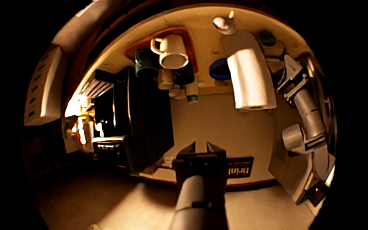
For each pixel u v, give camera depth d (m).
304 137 0.066
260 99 0.139
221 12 0.059
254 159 0.614
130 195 1.136
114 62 0.215
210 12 0.067
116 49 0.157
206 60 0.291
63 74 0.343
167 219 0.761
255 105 0.155
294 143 0.091
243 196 0.880
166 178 0.920
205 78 0.476
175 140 0.803
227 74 0.390
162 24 0.112
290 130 0.103
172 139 0.656
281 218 0.282
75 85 0.317
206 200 0.068
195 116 0.712
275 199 0.568
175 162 0.126
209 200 0.068
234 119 0.621
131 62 0.251
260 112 0.536
